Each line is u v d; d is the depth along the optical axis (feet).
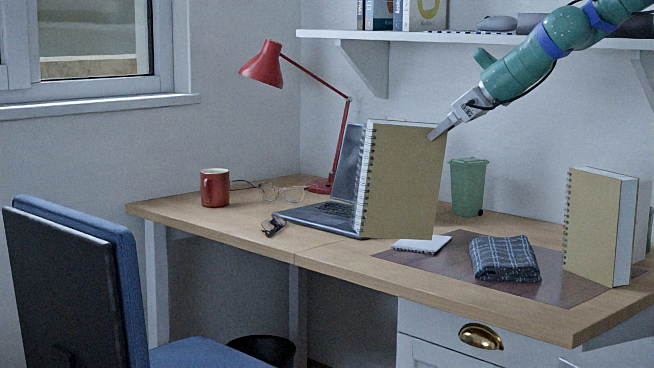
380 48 8.091
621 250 5.394
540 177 7.215
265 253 6.393
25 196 5.584
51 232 5.131
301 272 9.186
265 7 8.619
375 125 4.995
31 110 6.913
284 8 8.806
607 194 5.383
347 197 7.550
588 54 6.755
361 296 8.921
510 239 6.155
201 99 8.210
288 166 9.184
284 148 9.102
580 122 6.885
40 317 5.528
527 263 5.545
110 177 7.609
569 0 6.806
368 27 7.552
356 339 9.062
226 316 8.859
